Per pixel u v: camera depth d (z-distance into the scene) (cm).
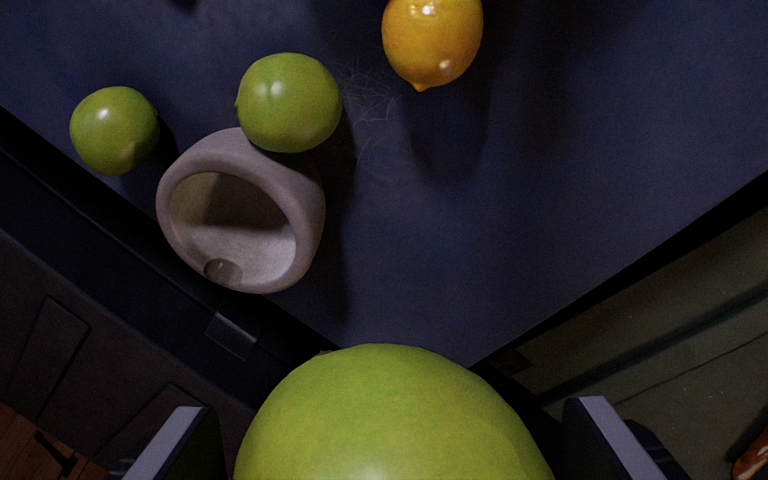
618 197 40.9
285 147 36.7
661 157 38.2
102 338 71.4
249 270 45.1
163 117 44.9
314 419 9.4
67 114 46.7
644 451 8.2
